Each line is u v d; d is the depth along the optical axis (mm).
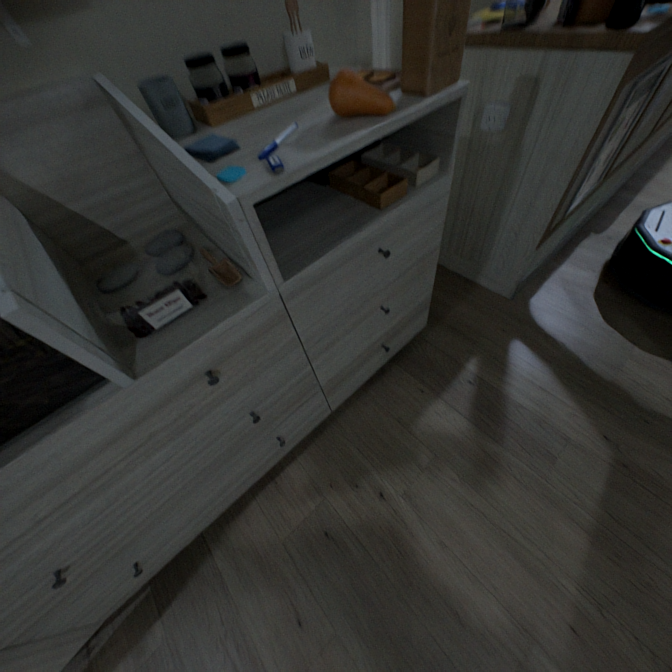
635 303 1300
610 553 808
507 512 893
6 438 397
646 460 932
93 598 675
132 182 636
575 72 781
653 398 1044
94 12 493
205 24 593
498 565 821
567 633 728
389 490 968
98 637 831
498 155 1047
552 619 746
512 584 794
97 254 664
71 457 436
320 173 718
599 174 1183
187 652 790
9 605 513
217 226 504
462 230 1358
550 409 1064
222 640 796
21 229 478
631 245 1263
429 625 766
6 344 371
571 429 1015
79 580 605
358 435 1091
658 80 959
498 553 837
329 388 919
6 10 437
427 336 1327
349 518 933
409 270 846
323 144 468
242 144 513
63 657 705
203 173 410
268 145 466
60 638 670
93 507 520
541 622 745
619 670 683
